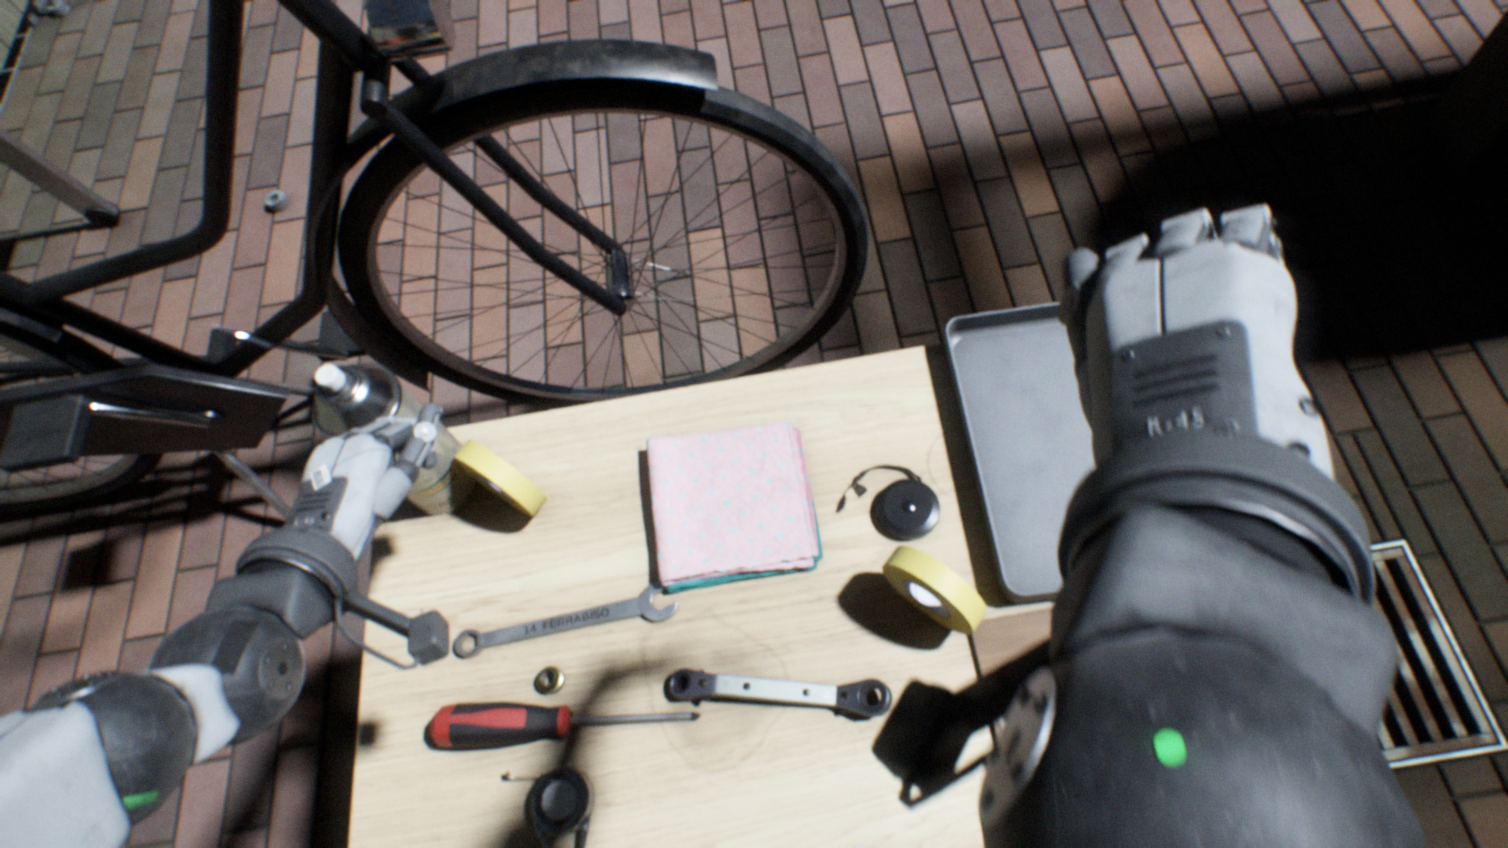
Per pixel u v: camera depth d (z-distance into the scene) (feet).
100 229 6.056
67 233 6.071
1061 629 0.589
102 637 4.690
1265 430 0.691
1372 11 5.913
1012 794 0.485
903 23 6.272
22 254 6.017
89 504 5.068
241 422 4.195
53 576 4.878
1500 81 4.871
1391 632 0.566
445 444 2.411
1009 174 5.585
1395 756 3.888
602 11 6.623
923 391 2.623
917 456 2.529
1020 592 2.319
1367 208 5.203
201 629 1.449
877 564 2.395
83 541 4.964
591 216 5.714
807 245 5.449
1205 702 0.455
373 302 3.832
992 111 5.813
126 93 6.679
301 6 2.591
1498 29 4.826
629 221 5.668
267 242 5.869
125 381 3.785
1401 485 4.430
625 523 2.517
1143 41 5.979
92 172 6.320
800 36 6.308
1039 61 6.009
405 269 5.651
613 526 2.516
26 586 4.865
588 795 2.143
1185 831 0.420
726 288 5.358
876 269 5.325
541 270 5.557
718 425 2.633
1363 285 4.971
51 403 3.704
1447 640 4.098
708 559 2.384
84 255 5.967
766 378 2.692
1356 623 0.561
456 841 2.172
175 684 1.345
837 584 2.380
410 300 5.535
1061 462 2.474
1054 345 2.647
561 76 2.900
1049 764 0.473
